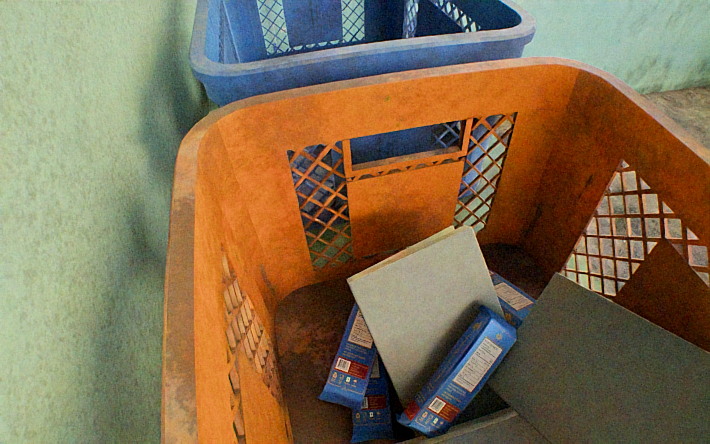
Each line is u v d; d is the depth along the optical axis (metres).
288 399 0.380
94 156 0.289
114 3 0.374
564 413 0.262
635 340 0.248
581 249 1.909
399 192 0.395
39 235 0.203
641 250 1.884
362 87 0.309
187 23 0.774
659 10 2.318
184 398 0.159
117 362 0.262
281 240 0.401
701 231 0.252
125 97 0.374
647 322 0.247
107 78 0.334
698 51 2.642
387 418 0.343
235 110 0.296
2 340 0.160
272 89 0.361
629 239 0.319
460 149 0.377
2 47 0.193
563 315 0.298
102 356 0.244
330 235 0.527
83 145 0.273
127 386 0.267
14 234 0.183
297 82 0.362
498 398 0.337
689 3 2.324
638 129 0.290
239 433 0.209
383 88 0.313
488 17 0.462
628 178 2.226
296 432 0.359
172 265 0.204
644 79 2.734
